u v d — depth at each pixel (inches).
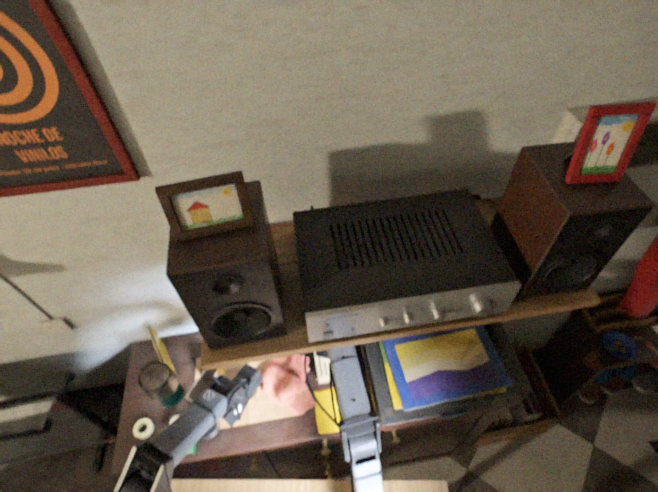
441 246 33.61
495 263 32.38
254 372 41.57
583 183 28.94
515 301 35.08
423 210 36.30
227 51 29.15
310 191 40.57
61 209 37.30
